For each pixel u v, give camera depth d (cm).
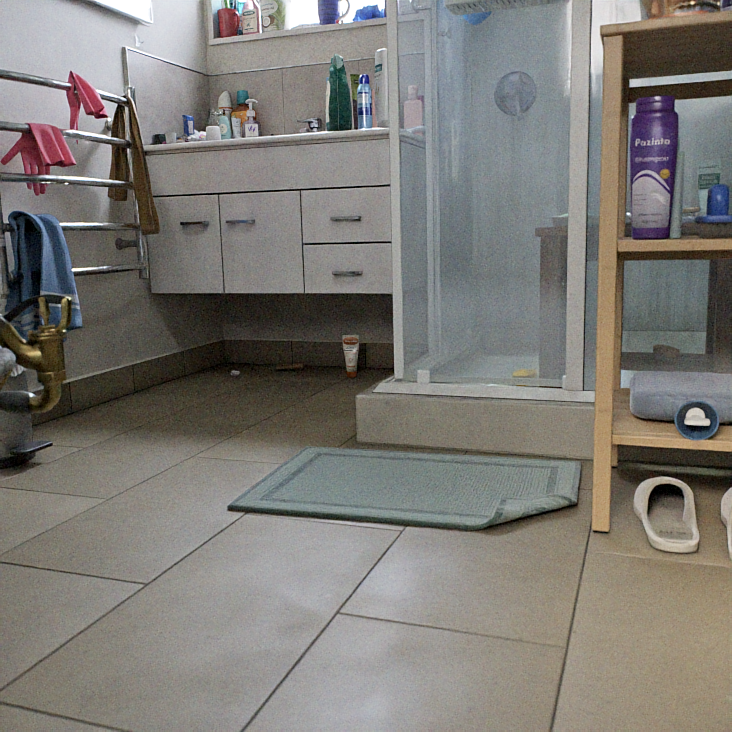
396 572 117.0
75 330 230.8
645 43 121.8
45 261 195.3
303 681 89.3
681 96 148.2
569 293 171.3
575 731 79.1
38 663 94.9
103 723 82.6
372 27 270.1
